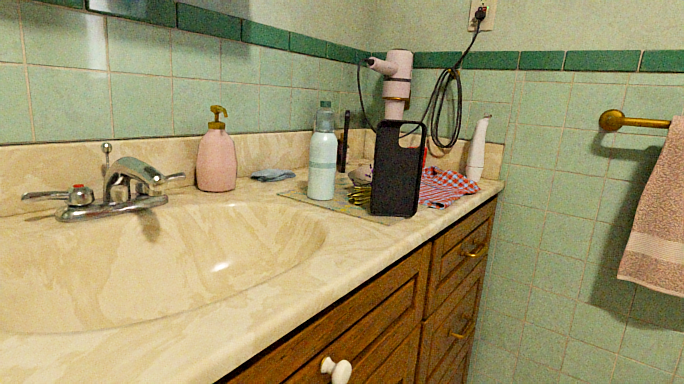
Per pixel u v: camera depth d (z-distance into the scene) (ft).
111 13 2.004
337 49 3.619
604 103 2.989
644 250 2.740
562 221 3.281
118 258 1.837
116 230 1.837
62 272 1.611
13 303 1.383
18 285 1.425
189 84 2.455
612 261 3.113
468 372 3.995
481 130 3.273
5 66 1.709
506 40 3.348
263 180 2.827
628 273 2.831
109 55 2.045
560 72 3.129
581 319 3.307
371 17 4.054
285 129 3.263
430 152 3.834
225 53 2.633
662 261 2.664
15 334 0.982
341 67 3.745
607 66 2.933
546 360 3.525
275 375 1.201
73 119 1.964
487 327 3.805
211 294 2.044
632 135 2.918
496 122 3.471
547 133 3.248
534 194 3.376
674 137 2.543
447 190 2.802
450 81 3.657
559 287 3.371
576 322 3.334
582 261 3.239
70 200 1.776
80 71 1.949
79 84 1.956
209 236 2.183
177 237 2.076
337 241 1.765
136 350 0.955
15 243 1.508
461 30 3.554
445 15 3.618
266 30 2.873
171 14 2.262
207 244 2.171
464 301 3.191
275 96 3.095
